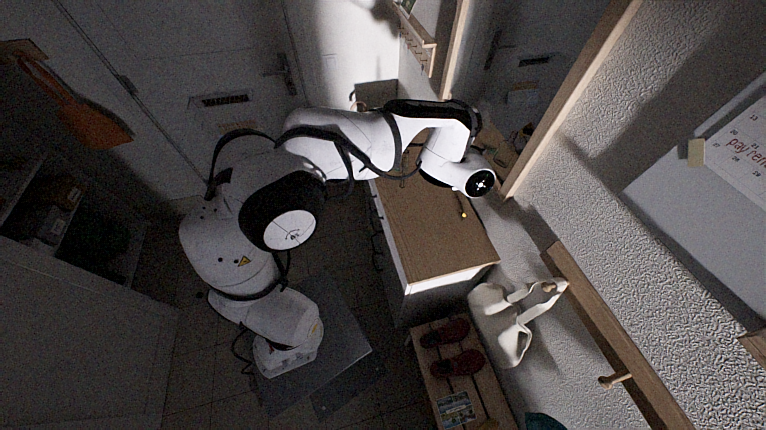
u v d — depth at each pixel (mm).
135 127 1526
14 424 842
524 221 801
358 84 1672
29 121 1360
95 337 1158
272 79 1513
